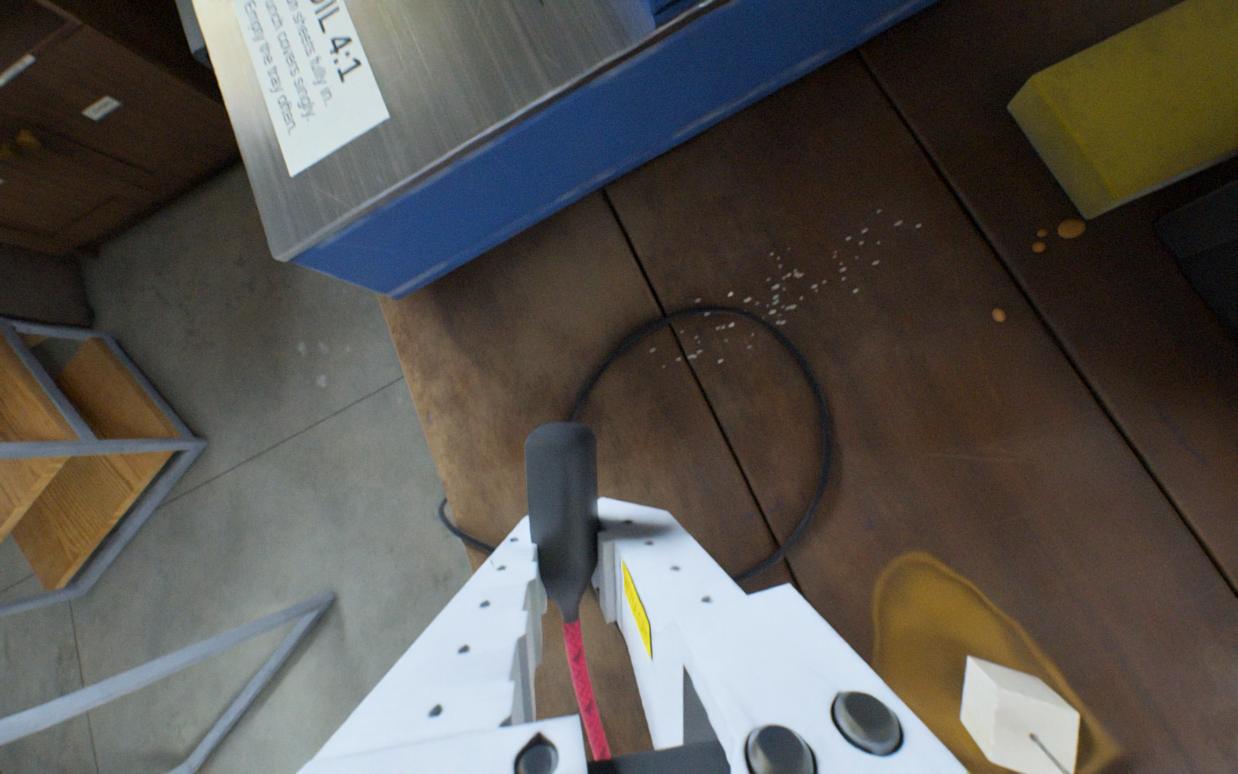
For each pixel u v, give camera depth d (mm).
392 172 197
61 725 1265
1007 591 207
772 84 240
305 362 1269
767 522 247
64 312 1385
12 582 1366
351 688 1115
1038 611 204
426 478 1150
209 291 1371
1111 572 201
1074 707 198
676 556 92
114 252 1468
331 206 201
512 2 197
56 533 1273
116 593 1288
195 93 1164
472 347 277
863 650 215
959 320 226
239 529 1238
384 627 1119
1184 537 198
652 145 247
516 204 241
